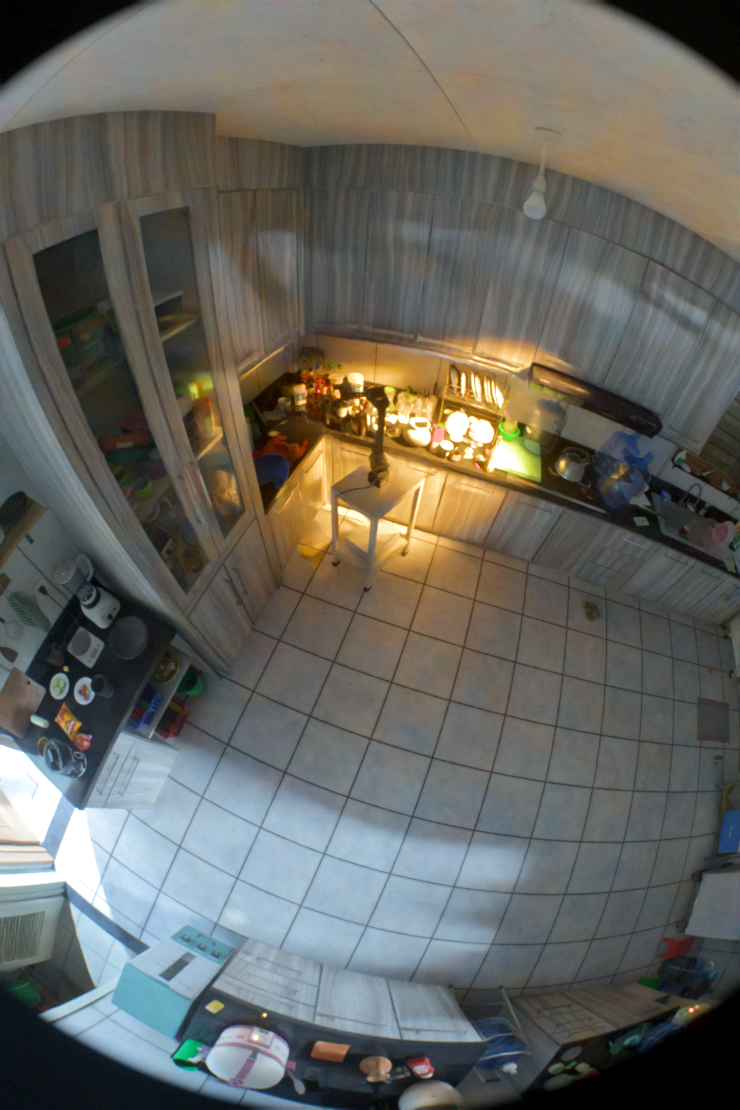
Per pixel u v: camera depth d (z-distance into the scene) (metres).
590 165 0.696
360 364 2.690
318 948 1.086
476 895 1.341
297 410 2.663
